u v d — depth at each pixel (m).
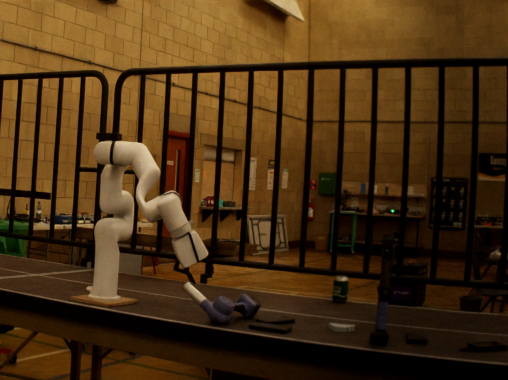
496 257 6.438
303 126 16.416
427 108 14.868
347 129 15.959
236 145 13.730
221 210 13.254
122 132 10.844
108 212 2.931
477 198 14.016
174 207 2.546
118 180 2.936
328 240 15.682
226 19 13.411
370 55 15.763
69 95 9.893
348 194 15.782
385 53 15.550
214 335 2.465
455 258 14.154
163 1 11.712
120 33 10.794
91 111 10.267
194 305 2.939
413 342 2.212
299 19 15.284
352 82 15.978
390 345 2.196
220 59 13.216
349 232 15.700
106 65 10.530
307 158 3.356
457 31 14.567
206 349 2.510
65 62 9.825
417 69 15.071
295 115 16.029
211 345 2.468
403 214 3.050
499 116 13.873
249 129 3.554
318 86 16.473
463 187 14.204
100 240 2.912
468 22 14.425
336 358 2.194
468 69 14.364
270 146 14.962
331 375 2.226
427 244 14.585
